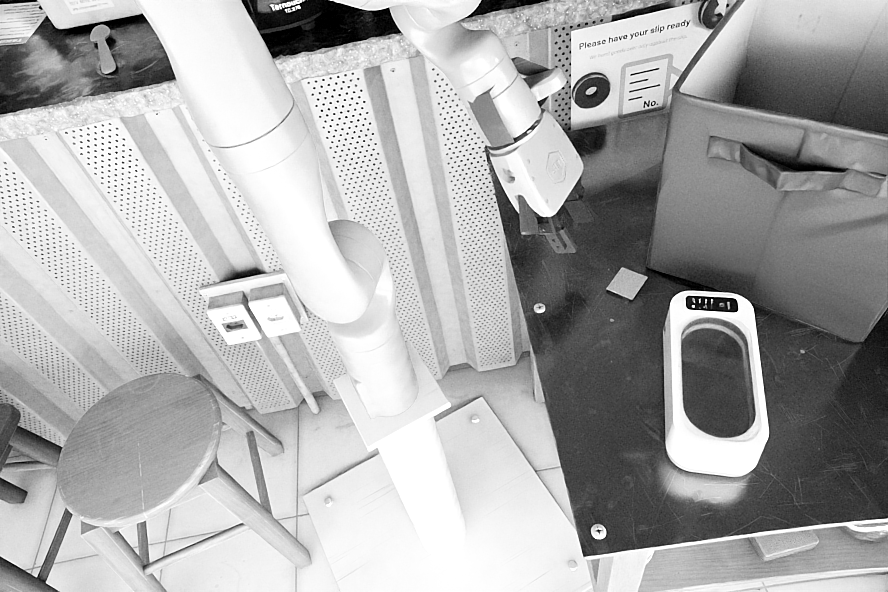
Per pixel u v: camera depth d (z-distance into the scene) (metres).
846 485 0.683
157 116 1.074
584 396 0.792
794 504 0.678
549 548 1.404
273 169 0.603
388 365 0.876
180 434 1.210
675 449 0.699
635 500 0.705
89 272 1.267
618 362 0.815
